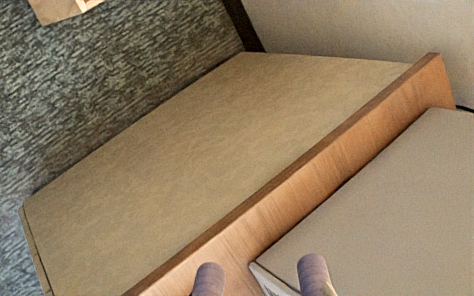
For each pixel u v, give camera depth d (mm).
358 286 547
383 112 751
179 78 1371
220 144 902
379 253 575
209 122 1015
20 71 1160
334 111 812
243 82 1125
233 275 673
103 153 1155
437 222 570
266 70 1125
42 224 968
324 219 679
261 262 663
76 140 1265
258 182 733
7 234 1217
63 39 1197
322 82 931
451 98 829
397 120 769
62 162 1257
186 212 753
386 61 883
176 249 680
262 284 669
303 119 838
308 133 789
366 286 541
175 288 633
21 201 1221
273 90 1005
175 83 1368
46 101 1207
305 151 747
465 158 641
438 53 796
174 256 649
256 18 1297
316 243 645
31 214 1044
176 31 1339
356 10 959
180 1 1327
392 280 530
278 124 865
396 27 894
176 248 682
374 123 745
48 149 1233
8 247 1223
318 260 224
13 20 1125
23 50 1153
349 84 872
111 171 1035
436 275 504
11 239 1224
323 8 1042
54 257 822
